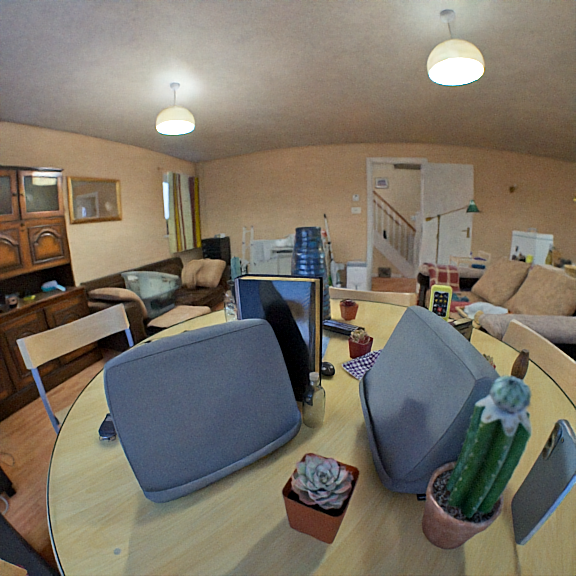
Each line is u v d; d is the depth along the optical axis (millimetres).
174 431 311
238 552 231
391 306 1053
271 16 1007
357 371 589
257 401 382
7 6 489
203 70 1503
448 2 751
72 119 1743
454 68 1016
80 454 350
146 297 2399
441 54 863
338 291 1260
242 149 3742
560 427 175
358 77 1671
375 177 5405
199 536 248
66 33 789
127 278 2439
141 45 1085
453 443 239
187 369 339
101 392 531
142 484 271
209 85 1737
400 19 955
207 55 1326
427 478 270
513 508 213
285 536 252
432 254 3587
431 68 957
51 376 1672
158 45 1125
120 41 997
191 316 2220
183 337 347
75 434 393
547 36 725
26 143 1574
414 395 330
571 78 958
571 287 1075
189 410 328
